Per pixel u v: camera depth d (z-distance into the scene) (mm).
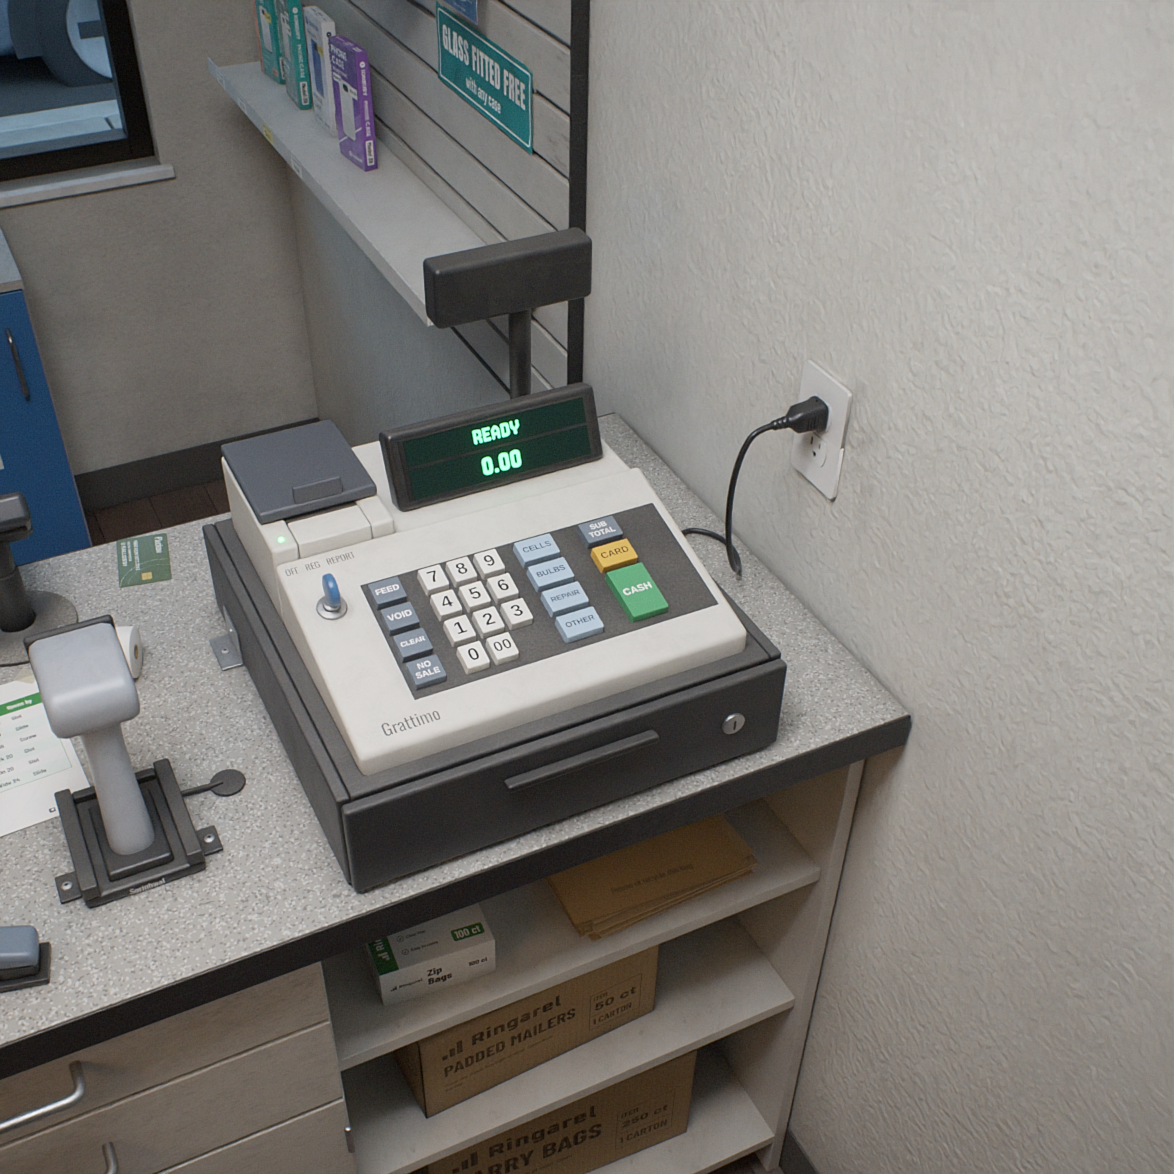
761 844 1547
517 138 1707
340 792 1088
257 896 1142
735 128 1302
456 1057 1508
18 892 1147
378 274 2480
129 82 2676
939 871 1345
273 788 1235
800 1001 1666
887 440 1222
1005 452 1085
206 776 1246
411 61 1973
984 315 1062
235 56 2683
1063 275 976
